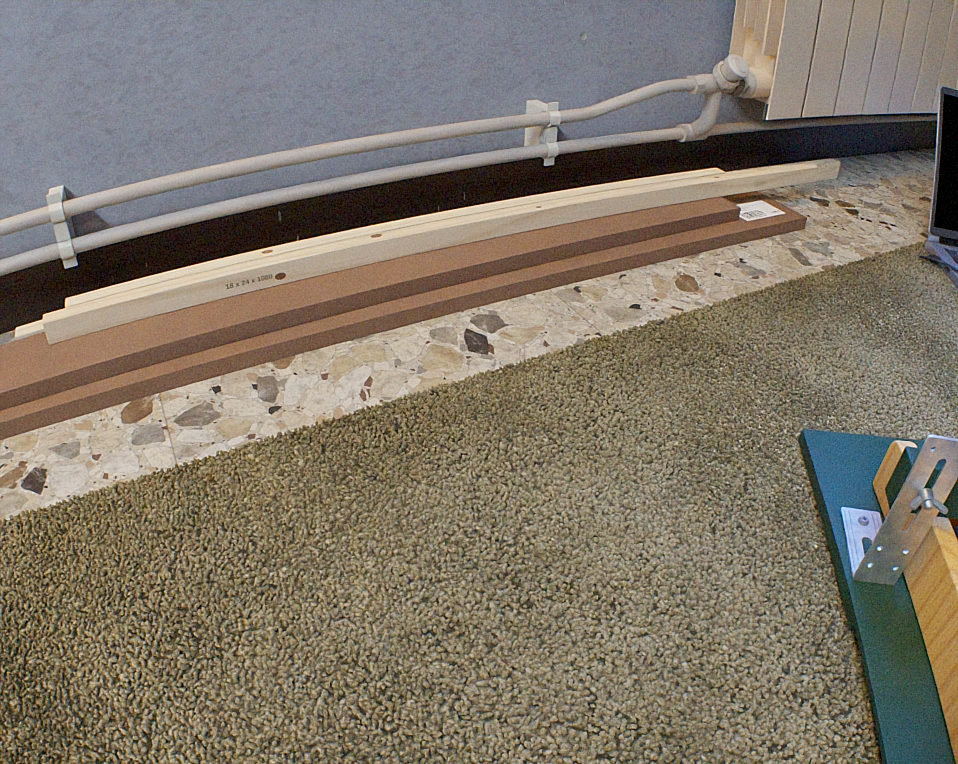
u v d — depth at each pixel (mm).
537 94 845
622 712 358
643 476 505
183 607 403
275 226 767
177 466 502
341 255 683
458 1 729
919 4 902
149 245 705
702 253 824
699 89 846
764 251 838
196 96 655
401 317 672
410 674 376
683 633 399
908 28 920
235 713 348
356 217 811
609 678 375
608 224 794
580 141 856
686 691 368
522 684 373
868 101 966
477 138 842
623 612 412
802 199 993
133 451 529
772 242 861
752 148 1062
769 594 419
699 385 593
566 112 822
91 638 378
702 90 850
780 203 925
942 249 826
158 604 403
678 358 626
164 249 716
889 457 449
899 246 881
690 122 988
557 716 357
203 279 629
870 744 329
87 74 585
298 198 721
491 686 370
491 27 766
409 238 708
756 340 649
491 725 351
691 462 514
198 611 399
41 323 625
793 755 331
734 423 555
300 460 512
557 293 736
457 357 640
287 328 641
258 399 586
